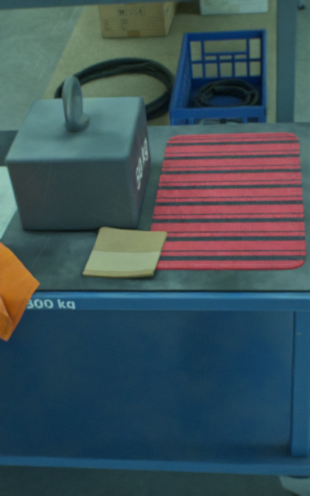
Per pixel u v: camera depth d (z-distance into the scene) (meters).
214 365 1.670
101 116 1.361
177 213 1.368
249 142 1.530
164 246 1.298
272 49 2.725
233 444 1.505
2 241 1.359
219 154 1.506
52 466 1.539
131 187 1.290
